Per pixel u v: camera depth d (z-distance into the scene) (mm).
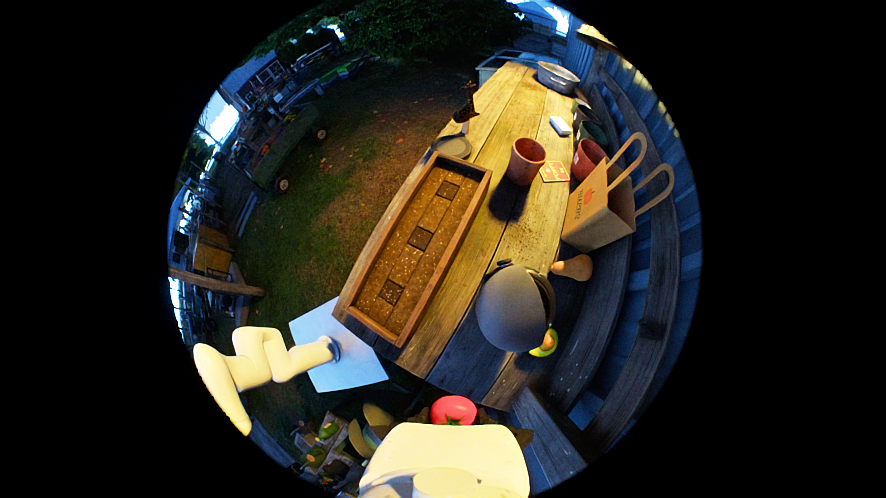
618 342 221
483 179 368
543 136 502
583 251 380
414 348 389
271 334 315
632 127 210
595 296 311
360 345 556
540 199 444
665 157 121
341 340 567
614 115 401
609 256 308
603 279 304
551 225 421
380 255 372
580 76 879
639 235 268
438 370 367
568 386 227
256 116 3071
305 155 1986
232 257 1773
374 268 366
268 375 217
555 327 355
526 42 3023
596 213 253
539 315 189
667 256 110
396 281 353
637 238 276
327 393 1130
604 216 236
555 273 374
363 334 411
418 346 390
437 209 382
